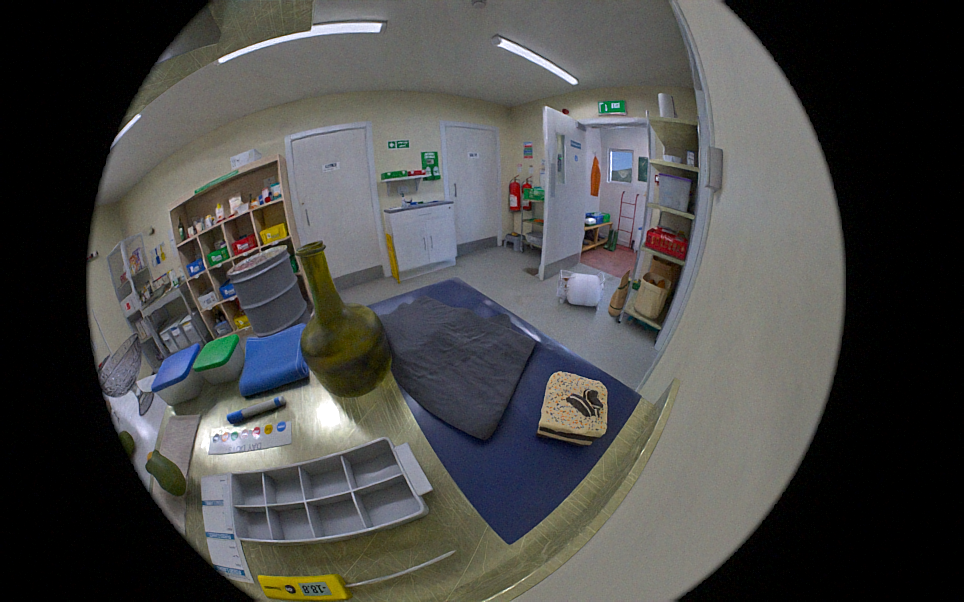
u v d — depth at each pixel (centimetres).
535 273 271.2
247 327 160.4
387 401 25.8
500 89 216.3
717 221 22.2
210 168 100.2
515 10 63.2
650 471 8.2
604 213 374.4
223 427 14.1
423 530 11.0
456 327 36.0
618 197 352.2
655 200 170.9
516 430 21.4
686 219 144.7
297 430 19.2
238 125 103.5
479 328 36.8
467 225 330.7
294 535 6.2
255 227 143.4
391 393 27.1
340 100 165.9
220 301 133.0
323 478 14.1
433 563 7.7
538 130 267.9
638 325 159.3
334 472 15.2
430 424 22.8
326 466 15.2
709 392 7.3
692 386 11.4
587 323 173.0
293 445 17.0
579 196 240.1
